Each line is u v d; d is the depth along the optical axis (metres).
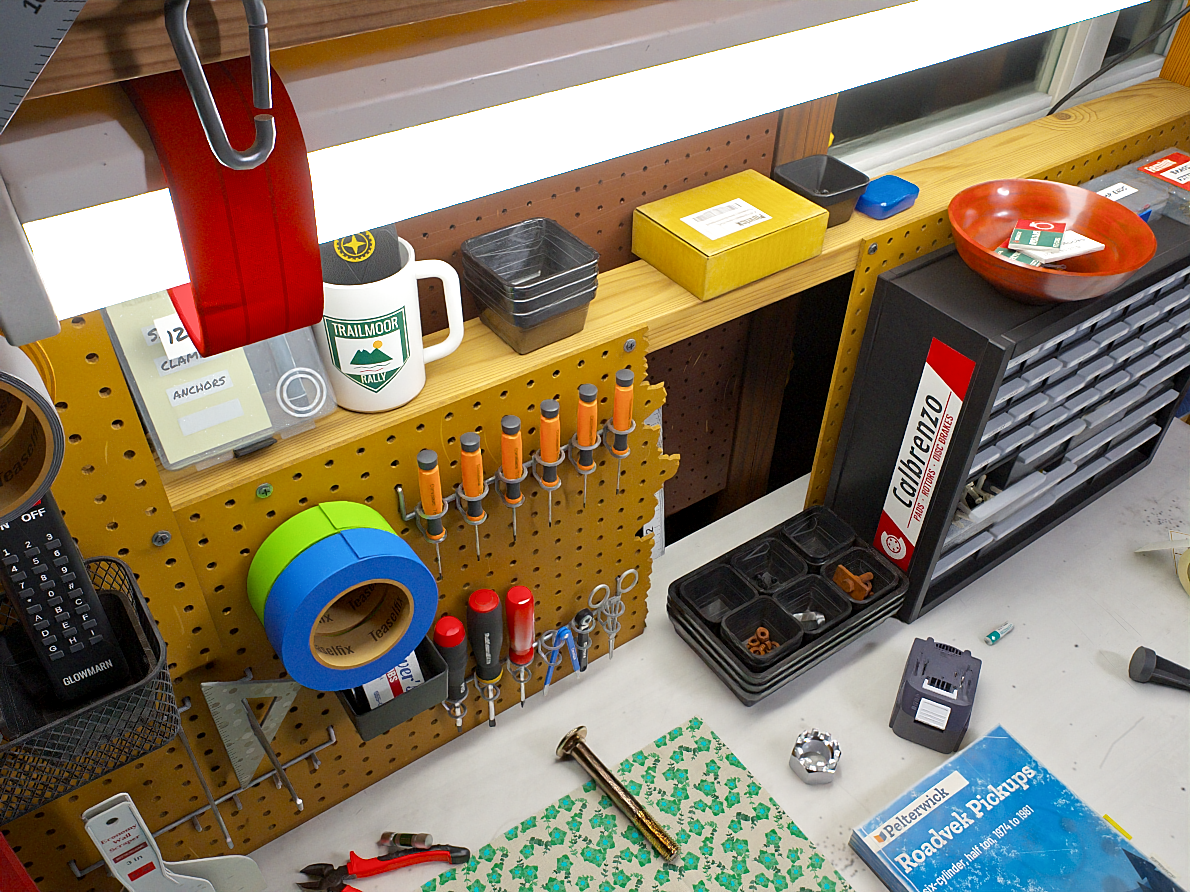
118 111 0.421
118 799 0.718
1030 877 0.930
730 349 1.165
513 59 0.492
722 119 0.604
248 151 0.332
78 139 0.406
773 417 1.314
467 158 0.508
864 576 1.155
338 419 0.770
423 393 0.796
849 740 1.071
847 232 1.004
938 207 1.048
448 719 1.036
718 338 1.140
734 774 1.037
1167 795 1.028
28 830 0.780
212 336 0.483
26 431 0.508
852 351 1.094
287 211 0.453
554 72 0.505
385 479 0.793
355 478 0.774
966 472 1.034
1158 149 1.249
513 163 0.527
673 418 1.176
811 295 1.366
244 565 0.758
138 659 0.655
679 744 1.063
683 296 0.910
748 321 1.155
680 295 0.911
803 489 1.364
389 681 0.866
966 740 1.073
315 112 0.445
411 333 0.750
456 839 0.980
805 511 1.205
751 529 1.305
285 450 0.742
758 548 1.182
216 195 0.428
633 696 1.108
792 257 0.945
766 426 1.316
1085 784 1.036
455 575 0.911
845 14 0.601
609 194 0.923
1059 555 1.280
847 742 1.069
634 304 0.899
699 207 0.940
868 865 0.964
